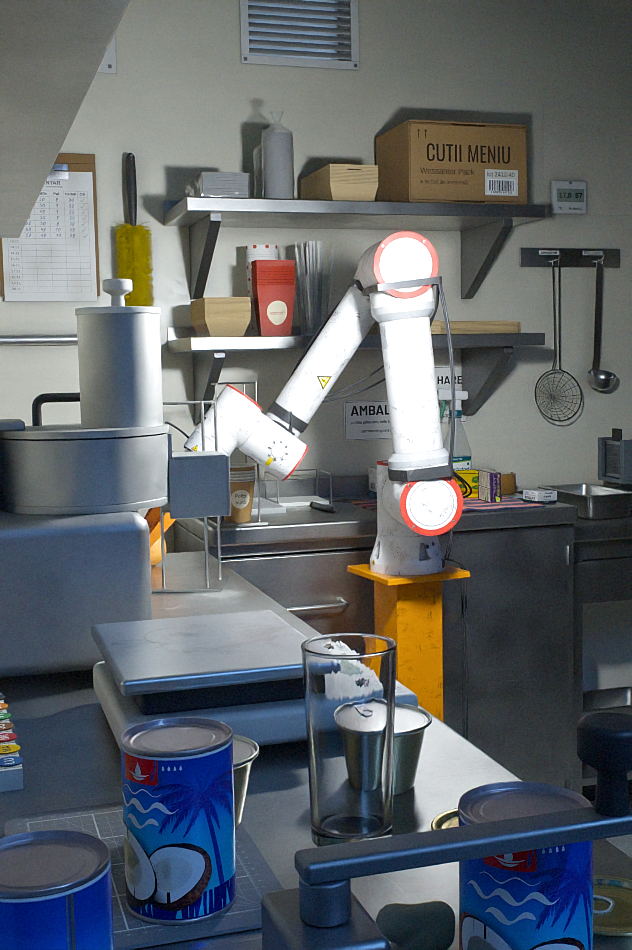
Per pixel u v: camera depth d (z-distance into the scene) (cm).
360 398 295.3
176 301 279.3
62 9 75.9
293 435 216.6
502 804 64.6
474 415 305.2
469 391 298.5
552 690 270.6
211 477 143.0
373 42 288.4
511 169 273.7
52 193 267.9
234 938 72.3
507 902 60.6
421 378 207.0
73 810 92.9
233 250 282.3
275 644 112.8
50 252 268.8
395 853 52.5
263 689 106.7
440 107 295.1
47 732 114.1
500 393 306.9
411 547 222.1
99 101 270.0
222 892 74.7
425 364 207.3
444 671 261.9
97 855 58.8
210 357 261.6
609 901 75.8
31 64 89.4
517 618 266.3
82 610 130.1
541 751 271.1
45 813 92.4
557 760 272.6
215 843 74.0
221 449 207.0
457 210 267.8
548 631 269.0
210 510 143.3
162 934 72.3
